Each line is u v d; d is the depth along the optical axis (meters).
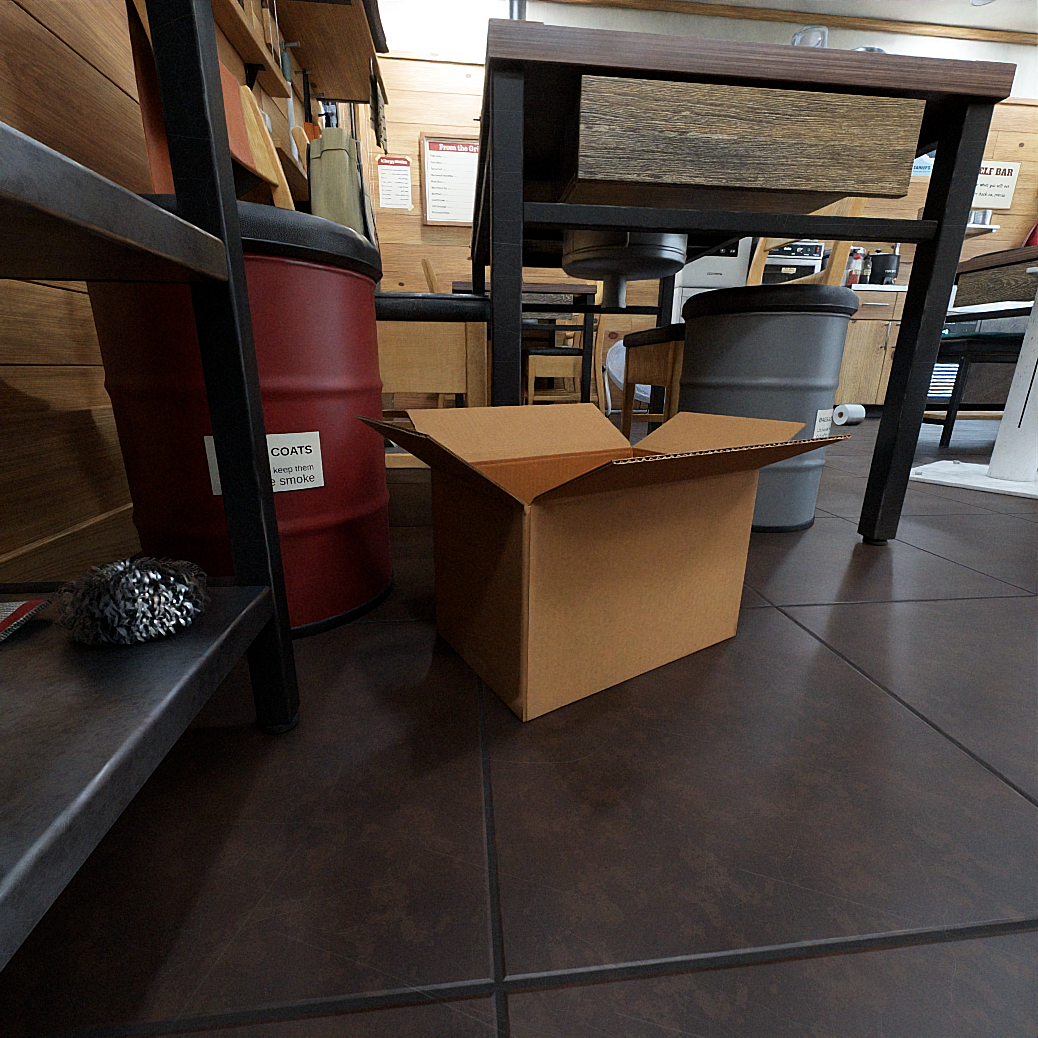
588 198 0.857
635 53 0.660
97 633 0.298
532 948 0.276
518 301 0.742
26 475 0.649
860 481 1.476
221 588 0.386
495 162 0.690
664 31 3.366
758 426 0.618
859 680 0.521
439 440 0.583
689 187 0.728
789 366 0.909
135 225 0.236
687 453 0.353
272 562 0.397
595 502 0.432
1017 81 3.680
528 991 0.257
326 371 0.546
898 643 0.593
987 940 0.283
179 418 0.501
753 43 0.671
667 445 0.667
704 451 0.362
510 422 0.654
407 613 0.652
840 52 0.685
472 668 0.531
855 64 0.691
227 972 0.264
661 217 0.738
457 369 0.836
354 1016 0.247
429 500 1.210
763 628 0.624
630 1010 0.250
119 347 0.496
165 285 0.467
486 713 0.465
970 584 0.762
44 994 0.254
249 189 1.314
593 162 0.695
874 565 0.833
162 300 0.471
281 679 0.420
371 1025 0.243
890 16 3.414
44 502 0.676
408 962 0.269
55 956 0.270
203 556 0.541
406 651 0.565
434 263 3.602
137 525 0.565
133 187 0.929
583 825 0.351
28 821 0.188
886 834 0.347
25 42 0.701
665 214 0.738
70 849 0.191
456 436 0.598
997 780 0.394
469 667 0.536
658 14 3.336
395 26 3.206
